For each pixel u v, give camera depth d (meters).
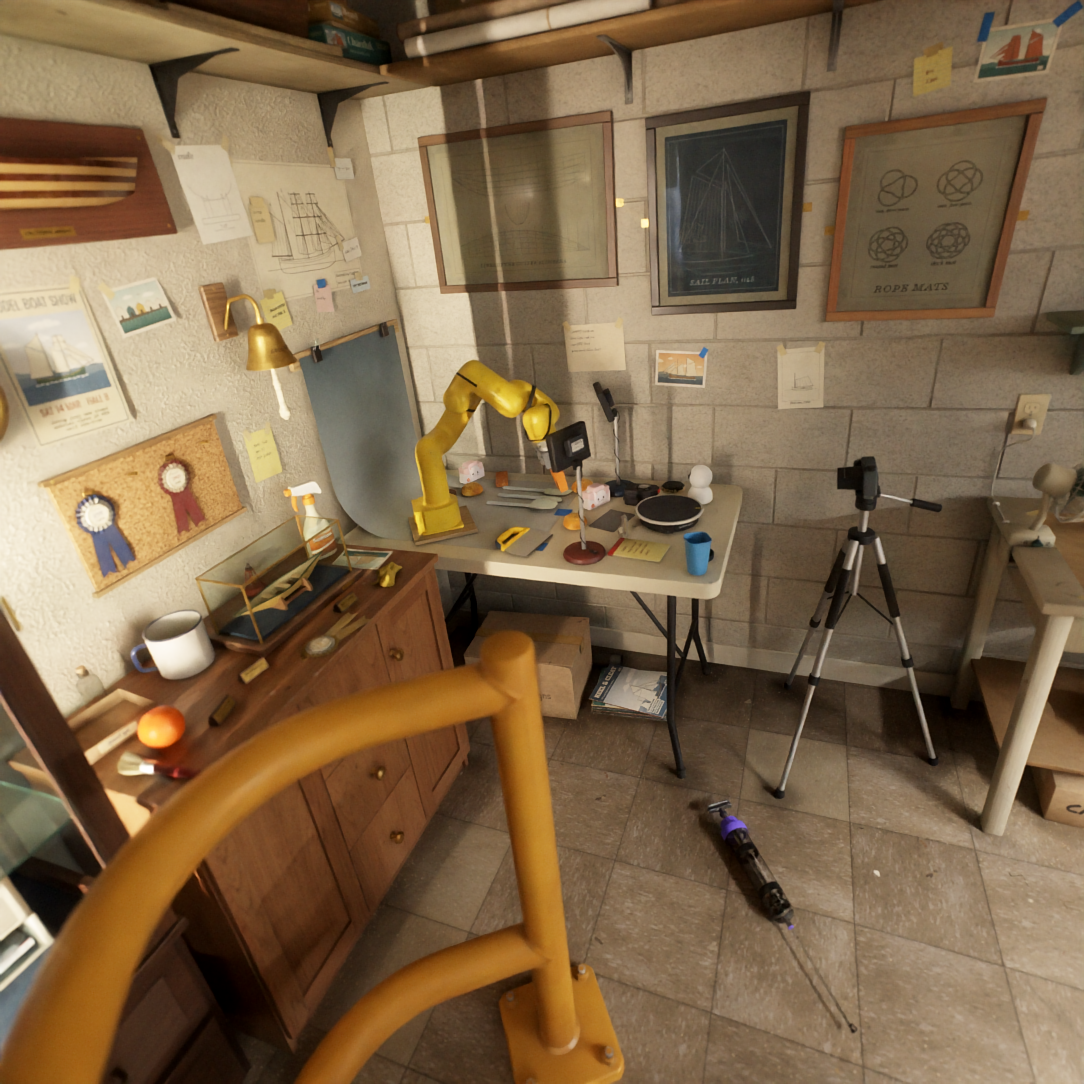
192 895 1.259
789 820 1.883
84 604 1.368
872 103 1.612
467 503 2.235
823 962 1.539
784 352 1.941
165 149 1.455
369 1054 1.142
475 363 1.786
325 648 1.459
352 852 1.581
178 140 1.482
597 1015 1.456
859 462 1.713
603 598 2.591
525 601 2.738
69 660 1.350
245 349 1.704
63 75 1.261
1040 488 1.585
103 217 1.326
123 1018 1.081
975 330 1.752
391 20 1.902
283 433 1.856
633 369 2.128
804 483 2.103
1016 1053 1.366
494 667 0.934
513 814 1.078
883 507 2.050
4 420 1.189
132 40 1.238
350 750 0.911
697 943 1.603
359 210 2.080
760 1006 1.470
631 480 2.282
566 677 2.249
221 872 1.203
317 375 1.927
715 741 2.178
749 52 1.649
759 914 1.651
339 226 1.997
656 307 1.995
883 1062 1.365
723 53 1.668
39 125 1.214
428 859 1.881
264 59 1.441
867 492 1.651
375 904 1.753
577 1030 1.429
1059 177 1.560
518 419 2.359
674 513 1.926
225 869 1.211
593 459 2.331
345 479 2.083
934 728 2.137
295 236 1.832
